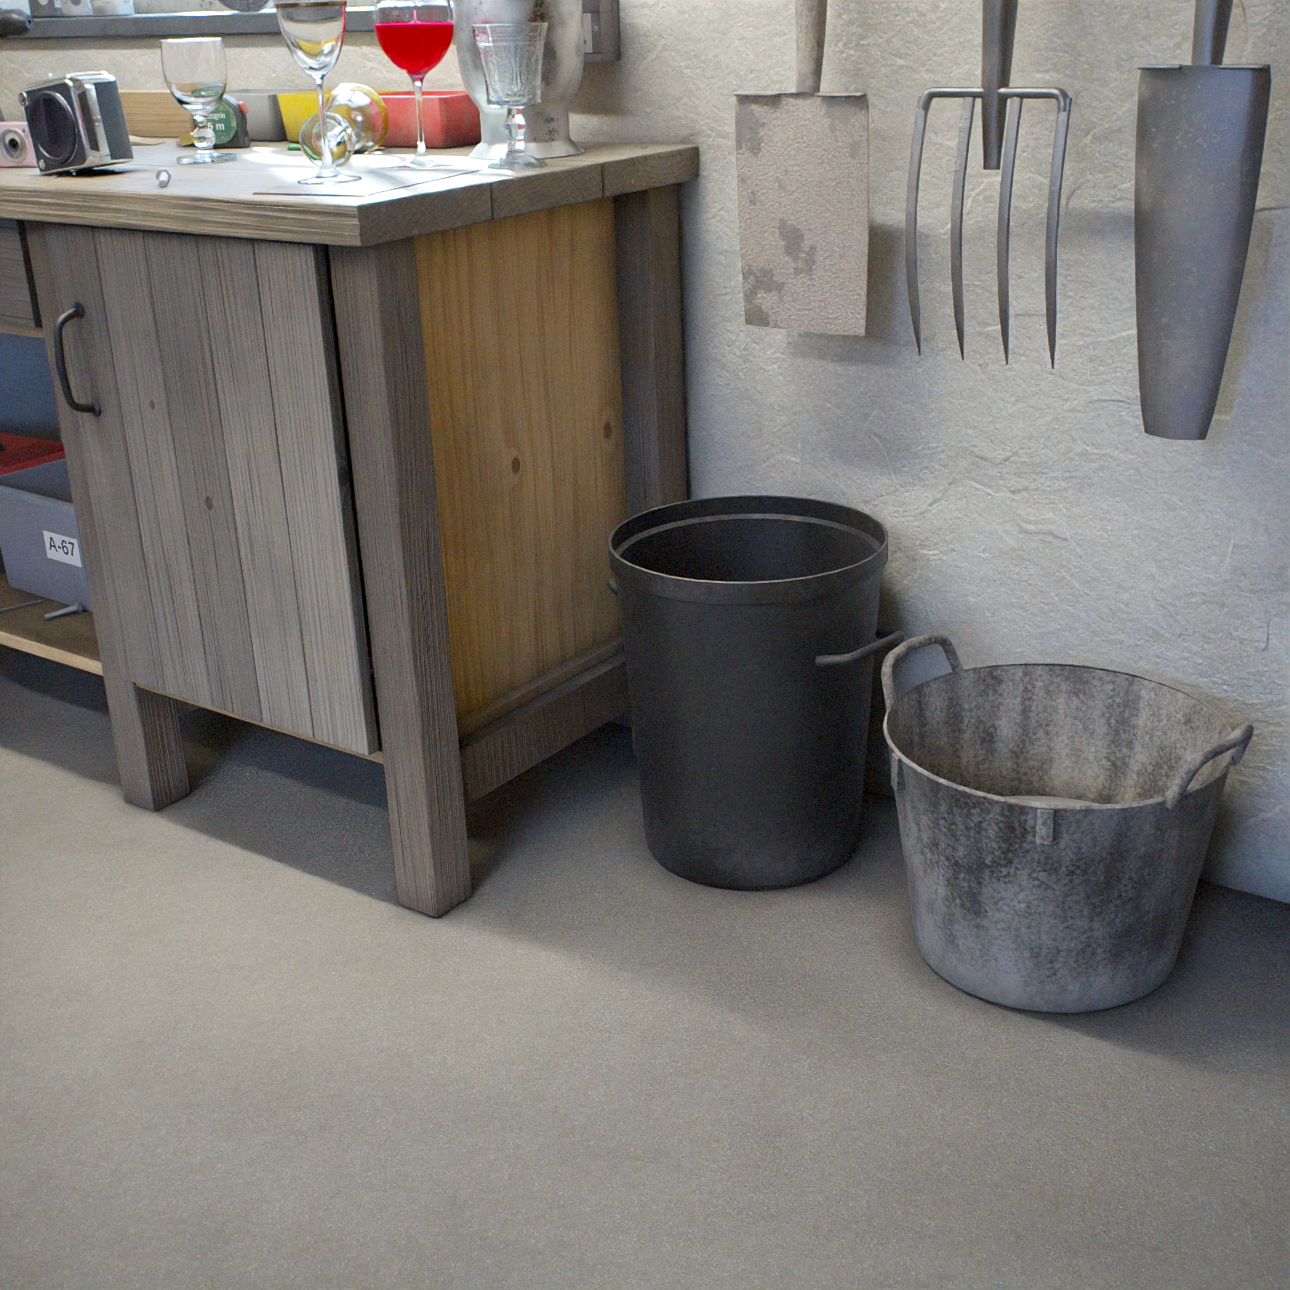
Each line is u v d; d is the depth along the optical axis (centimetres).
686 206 228.1
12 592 271.9
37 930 215.0
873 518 218.8
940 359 213.3
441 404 204.3
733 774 209.9
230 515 208.2
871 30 204.2
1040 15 191.6
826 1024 189.4
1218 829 212.1
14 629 255.8
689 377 237.2
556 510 227.1
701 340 233.9
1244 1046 182.7
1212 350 183.1
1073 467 207.5
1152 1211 159.2
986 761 212.8
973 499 217.1
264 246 188.8
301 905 218.4
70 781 255.6
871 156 209.6
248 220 186.1
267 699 216.2
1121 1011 189.6
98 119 210.9
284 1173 169.0
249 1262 157.3
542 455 222.3
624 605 212.0
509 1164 169.0
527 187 197.0
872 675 217.6
